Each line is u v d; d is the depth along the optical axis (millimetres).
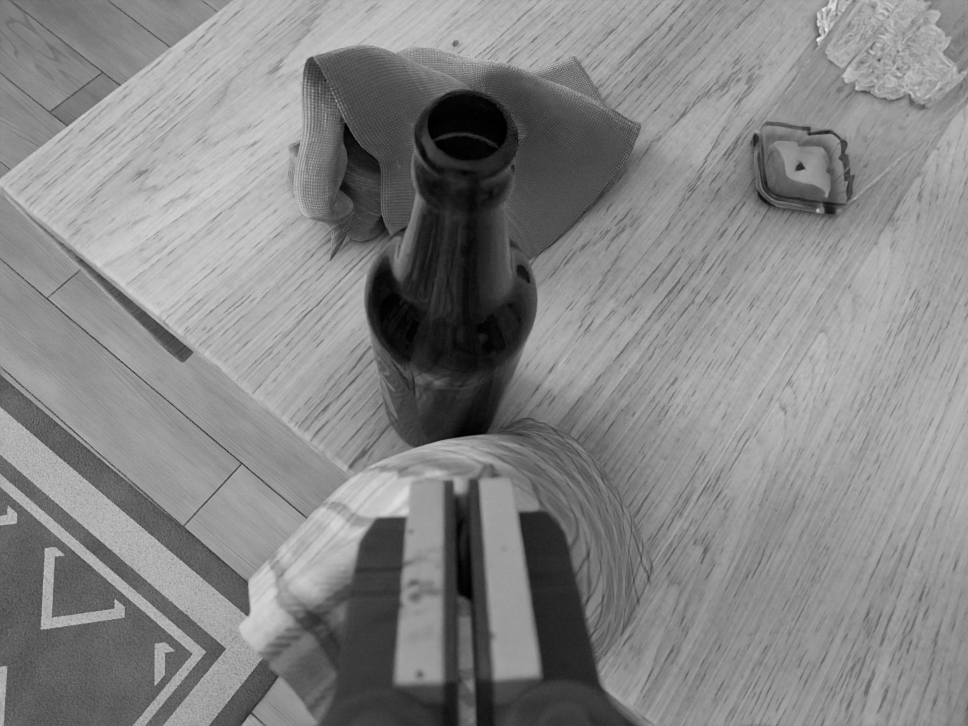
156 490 1018
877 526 352
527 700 65
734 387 369
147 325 574
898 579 344
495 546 86
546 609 82
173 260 357
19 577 954
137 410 1054
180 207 367
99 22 1282
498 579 81
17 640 928
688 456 353
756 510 347
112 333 1089
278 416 338
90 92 1230
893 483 361
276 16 417
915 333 393
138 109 385
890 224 416
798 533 346
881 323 392
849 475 359
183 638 952
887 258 408
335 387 344
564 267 381
